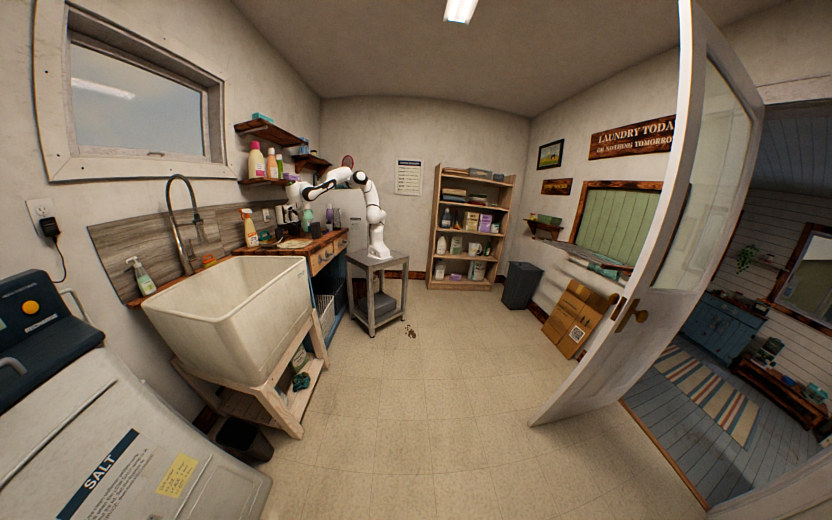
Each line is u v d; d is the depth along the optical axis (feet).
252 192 3.531
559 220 5.086
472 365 4.371
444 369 4.271
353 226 5.798
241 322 1.535
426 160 6.898
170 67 1.054
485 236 8.295
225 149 2.475
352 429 2.816
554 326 5.070
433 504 1.746
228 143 2.480
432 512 1.644
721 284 2.953
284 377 3.279
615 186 2.984
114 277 1.046
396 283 8.724
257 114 2.659
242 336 1.540
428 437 2.751
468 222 7.153
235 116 2.461
